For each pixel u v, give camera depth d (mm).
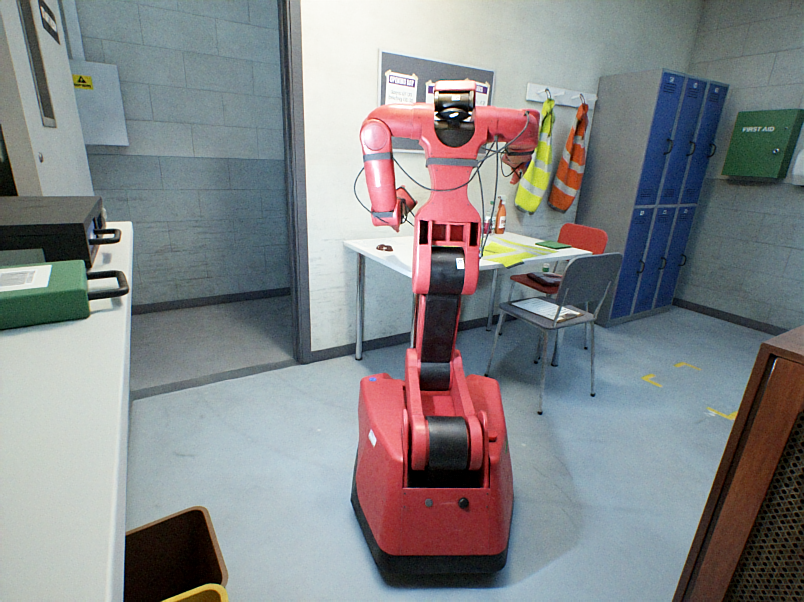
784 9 2988
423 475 1327
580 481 1684
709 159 3293
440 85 1273
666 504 1588
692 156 3159
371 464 1338
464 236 1322
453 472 1251
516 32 2581
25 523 164
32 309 332
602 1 2853
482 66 2530
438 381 1518
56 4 1509
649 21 3140
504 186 2900
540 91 2750
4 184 1173
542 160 2836
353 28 2093
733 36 3256
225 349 2656
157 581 1029
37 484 182
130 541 967
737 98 3285
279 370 2432
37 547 154
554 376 2501
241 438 1847
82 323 346
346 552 1341
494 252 2253
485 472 1231
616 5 2928
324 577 1259
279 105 3214
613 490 1645
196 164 3051
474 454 1195
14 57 925
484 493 1220
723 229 3478
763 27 3098
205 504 1498
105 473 190
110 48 2627
